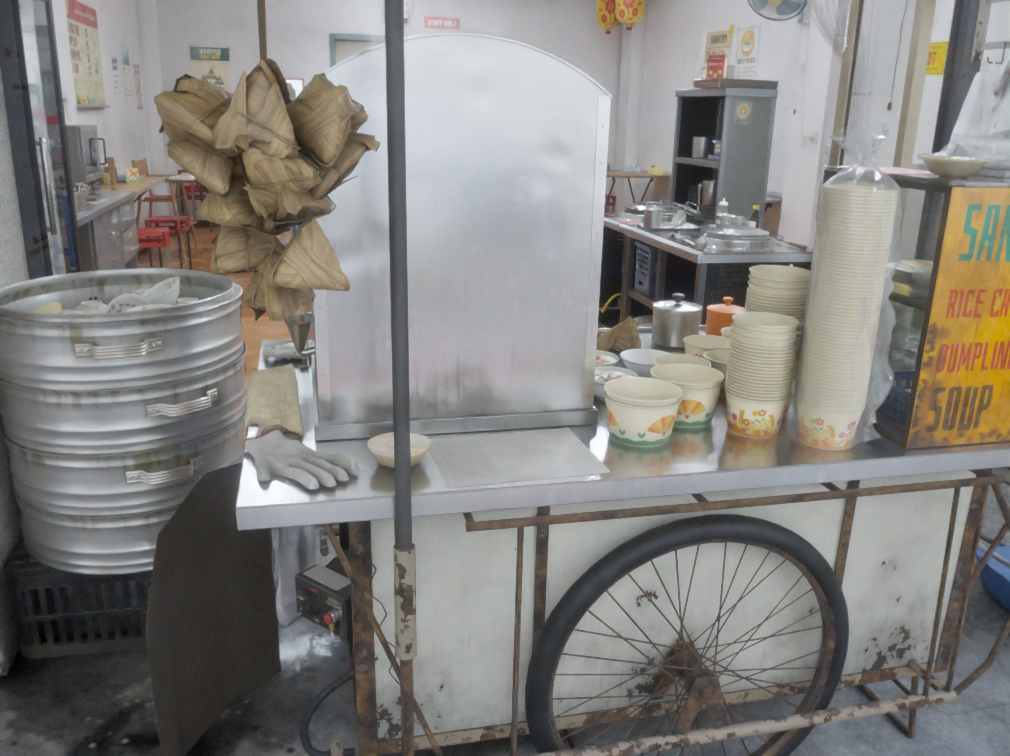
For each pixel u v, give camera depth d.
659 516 1.575
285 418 1.610
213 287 2.406
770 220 7.291
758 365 1.547
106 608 2.379
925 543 1.745
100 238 4.368
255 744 1.883
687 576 1.632
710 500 1.590
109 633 2.265
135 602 2.413
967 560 1.783
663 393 1.621
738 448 1.550
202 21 9.325
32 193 2.356
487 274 1.522
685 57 8.724
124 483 2.003
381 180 1.431
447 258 1.497
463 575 1.520
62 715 1.950
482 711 1.622
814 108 6.317
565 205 1.516
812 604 1.726
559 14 10.157
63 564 2.070
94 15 6.623
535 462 1.466
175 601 1.757
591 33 10.309
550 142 1.475
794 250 3.936
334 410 1.536
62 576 2.103
